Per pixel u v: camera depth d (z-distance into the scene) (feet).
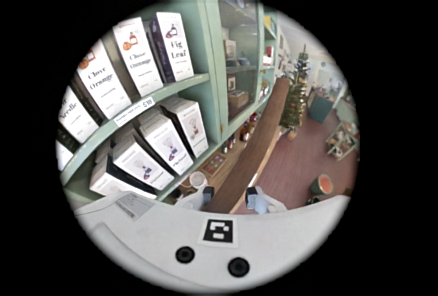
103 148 0.623
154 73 0.439
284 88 0.273
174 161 0.913
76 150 0.241
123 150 0.526
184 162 1.045
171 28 0.291
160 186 0.946
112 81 0.273
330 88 9.874
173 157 0.878
